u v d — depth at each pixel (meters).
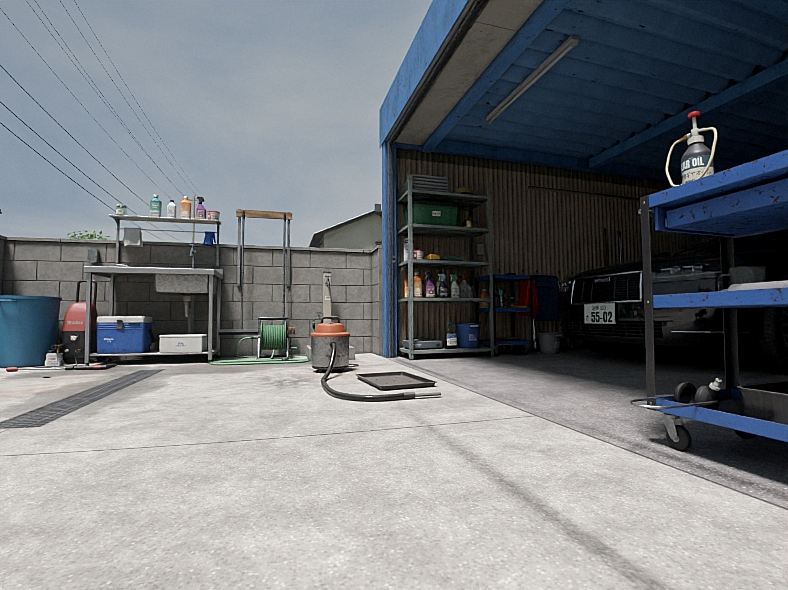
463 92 3.260
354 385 2.421
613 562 0.647
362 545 0.712
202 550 0.690
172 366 3.351
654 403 1.230
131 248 3.933
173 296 4.020
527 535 0.739
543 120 4.040
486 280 4.406
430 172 4.450
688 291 2.610
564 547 0.696
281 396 2.085
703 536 0.713
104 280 3.850
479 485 0.969
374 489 0.951
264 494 0.921
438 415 1.672
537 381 2.517
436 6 2.747
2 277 3.591
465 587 0.595
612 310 3.068
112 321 3.410
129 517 0.800
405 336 4.273
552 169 4.925
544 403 1.879
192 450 1.225
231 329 4.073
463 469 1.074
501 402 1.913
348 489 0.951
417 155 4.427
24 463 1.081
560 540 0.719
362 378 2.565
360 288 4.568
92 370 3.064
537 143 4.528
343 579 0.616
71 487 0.935
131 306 3.907
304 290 4.391
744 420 0.979
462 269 4.488
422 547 0.705
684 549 0.675
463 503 0.875
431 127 3.878
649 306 1.253
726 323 1.373
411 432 1.427
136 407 1.807
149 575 0.616
